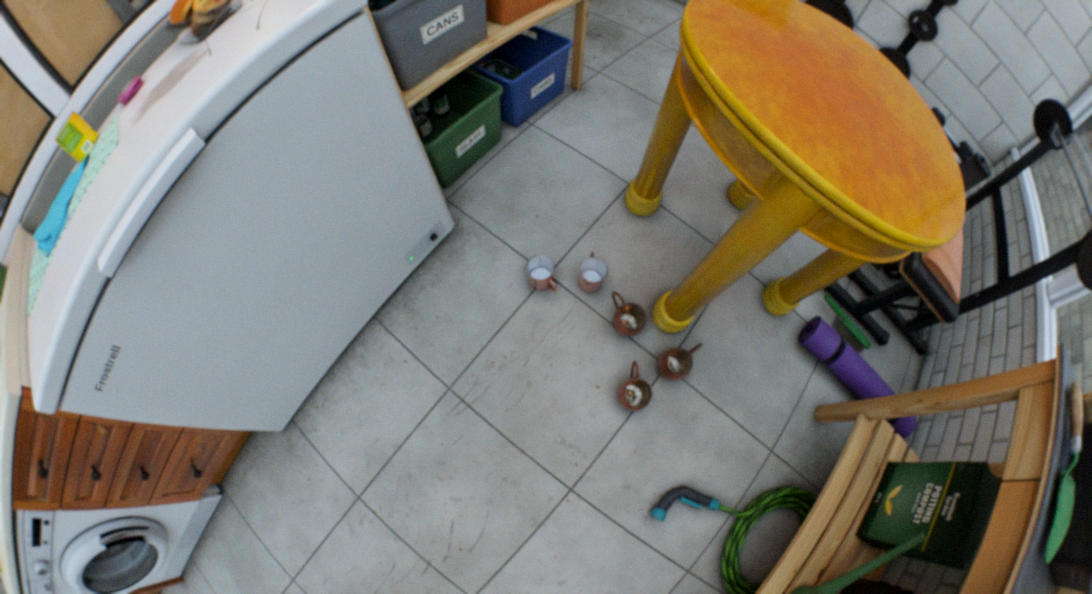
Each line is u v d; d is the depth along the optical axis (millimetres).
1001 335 666
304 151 518
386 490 954
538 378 1054
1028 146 623
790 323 1108
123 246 274
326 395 1024
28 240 247
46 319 208
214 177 392
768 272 1157
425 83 791
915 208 377
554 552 918
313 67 420
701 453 997
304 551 880
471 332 1087
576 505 957
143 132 292
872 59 493
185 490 688
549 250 1162
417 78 775
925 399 576
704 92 488
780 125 399
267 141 441
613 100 1355
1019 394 305
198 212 398
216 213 431
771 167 448
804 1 1148
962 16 546
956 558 358
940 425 808
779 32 476
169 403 498
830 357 990
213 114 326
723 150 510
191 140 300
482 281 1131
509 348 1076
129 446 449
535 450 999
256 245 546
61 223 249
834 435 1003
